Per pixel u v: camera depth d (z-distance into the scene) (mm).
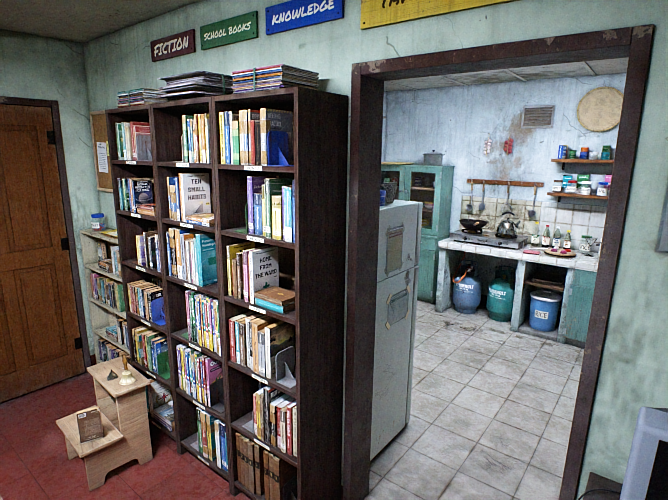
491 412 2848
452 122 4725
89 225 3144
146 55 2453
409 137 5081
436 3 1354
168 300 2199
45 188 2871
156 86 2441
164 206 2103
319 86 1717
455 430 2658
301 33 1728
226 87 1856
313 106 1489
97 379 2269
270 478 1930
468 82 4387
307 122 1477
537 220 4340
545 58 1250
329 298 1735
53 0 2068
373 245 1829
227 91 1872
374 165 1742
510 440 2566
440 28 1374
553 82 4042
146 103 2078
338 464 1990
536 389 3132
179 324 2273
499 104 4384
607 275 1190
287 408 1770
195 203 2031
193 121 1827
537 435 2613
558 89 4026
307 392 1711
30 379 2966
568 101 3992
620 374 1220
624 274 1173
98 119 2927
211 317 2006
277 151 1615
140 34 2456
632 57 1071
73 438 2156
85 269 3111
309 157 1512
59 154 2906
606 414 1260
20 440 2492
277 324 1793
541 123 4165
